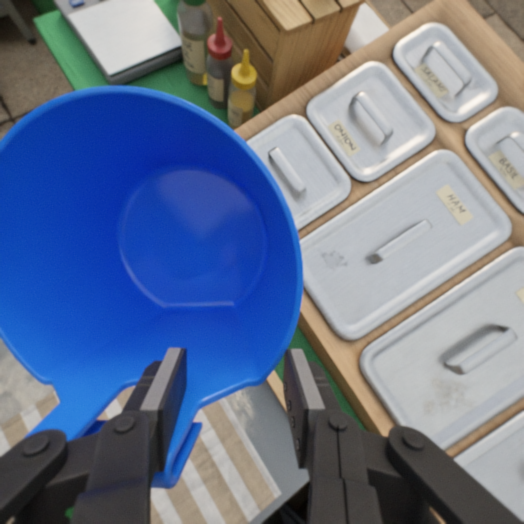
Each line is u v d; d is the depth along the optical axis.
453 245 0.447
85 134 0.133
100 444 0.070
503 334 0.402
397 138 0.474
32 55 1.439
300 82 0.594
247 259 0.197
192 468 0.452
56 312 0.158
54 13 0.643
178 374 0.104
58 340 0.153
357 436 0.076
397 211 0.459
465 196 0.455
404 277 0.446
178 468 0.097
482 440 0.408
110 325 0.178
